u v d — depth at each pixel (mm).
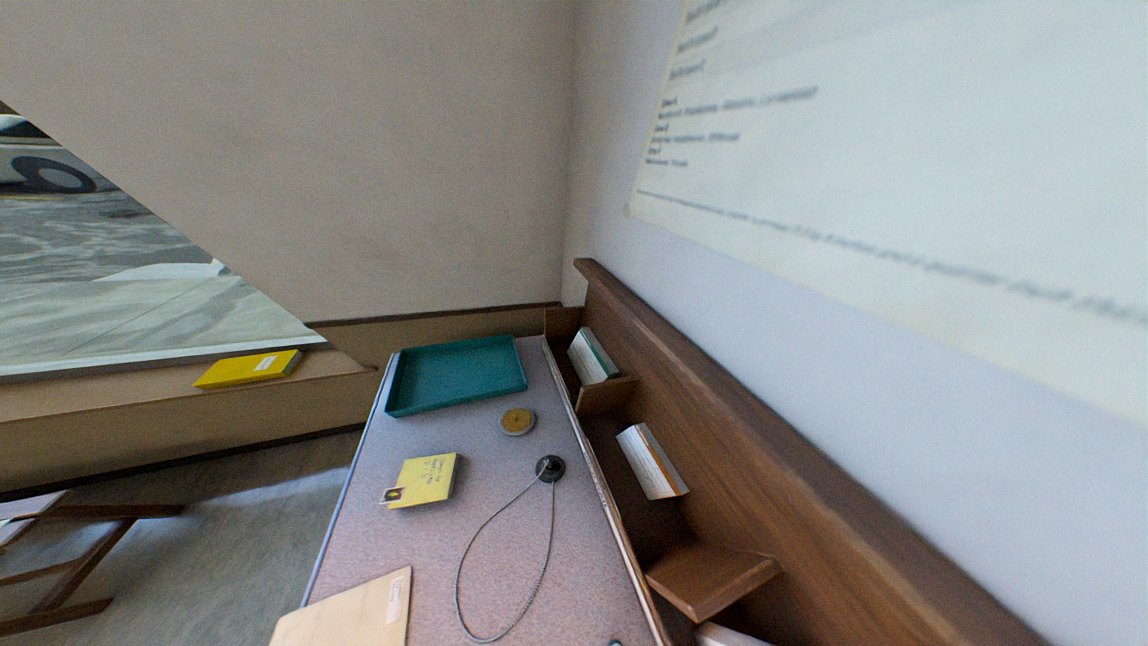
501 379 631
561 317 627
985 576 129
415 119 423
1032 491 111
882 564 134
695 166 238
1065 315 96
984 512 125
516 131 475
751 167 191
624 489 421
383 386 587
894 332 140
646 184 312
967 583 129
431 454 465
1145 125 79
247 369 816
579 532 386
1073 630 109
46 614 672
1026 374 106
